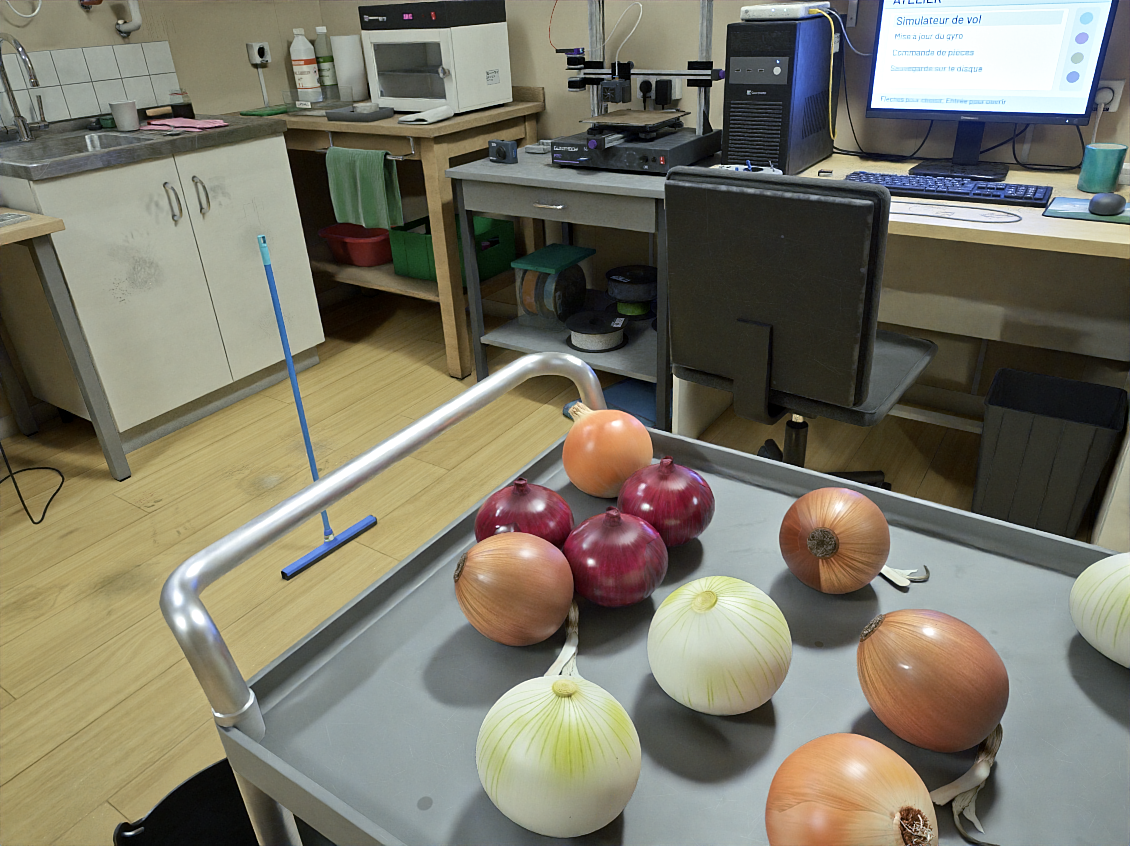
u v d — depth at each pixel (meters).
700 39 2.155
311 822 0.451
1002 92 1.907
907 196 1.834
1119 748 0.458
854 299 1.409
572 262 2.608
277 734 0.495
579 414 0.700
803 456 1.926
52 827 1.355
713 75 2.146
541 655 0.543
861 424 1.574
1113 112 1.959
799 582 0.596
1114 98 1.914
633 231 2.852
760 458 0.711
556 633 0.561
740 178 1.464
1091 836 0.413
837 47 2.115
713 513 0.622
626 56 2.596
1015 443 1.853
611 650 0.544
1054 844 0.410
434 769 0.467
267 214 2.640
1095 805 0.428
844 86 2.272
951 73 1.949
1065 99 1.845
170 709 1.571
